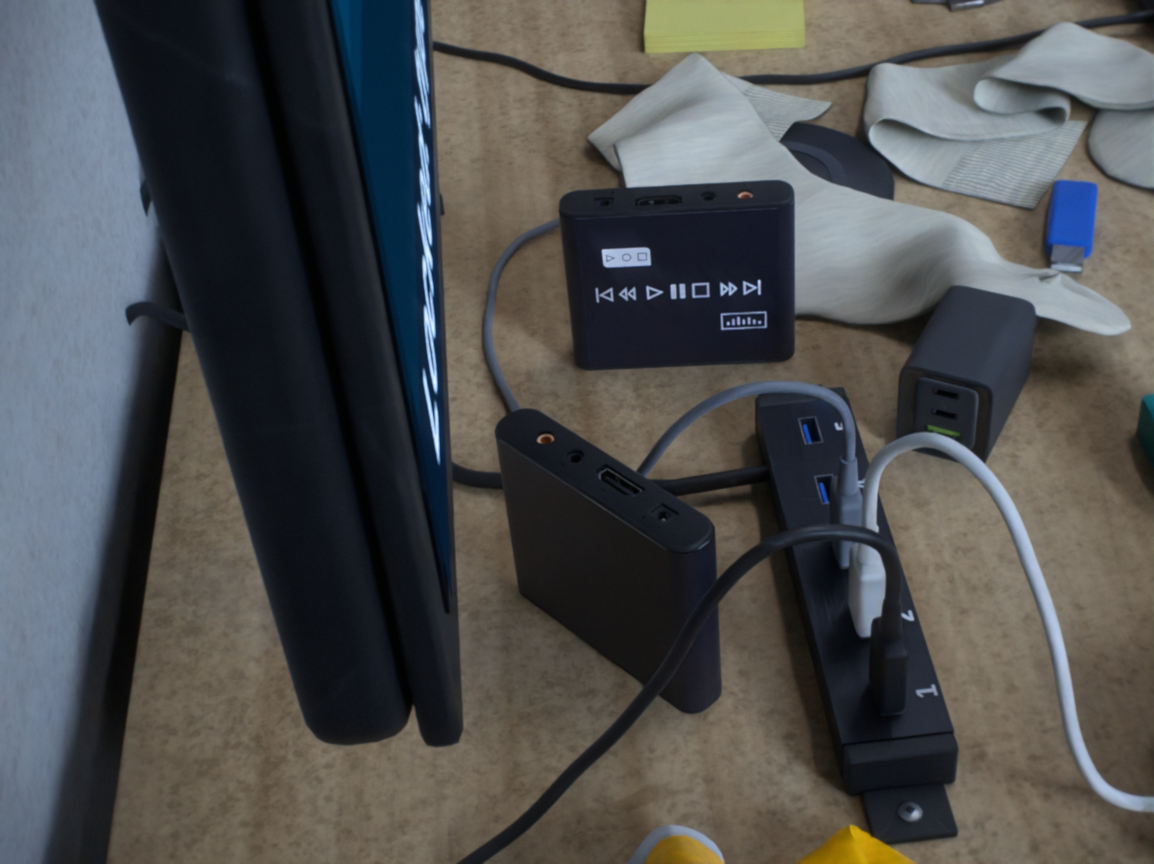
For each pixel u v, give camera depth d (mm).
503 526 593
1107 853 476
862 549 502
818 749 511
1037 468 592
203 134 172
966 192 718
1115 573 553
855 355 646
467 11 878
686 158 722
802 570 544
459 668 244
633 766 512
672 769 510
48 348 591
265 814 510
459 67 836
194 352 682
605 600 524
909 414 596
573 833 496
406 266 220
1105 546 562
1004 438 605
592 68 824
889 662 481
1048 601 452
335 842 500
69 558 586
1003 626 540
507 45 848
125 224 723
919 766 490
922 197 720
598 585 522
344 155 176
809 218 690
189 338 690
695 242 611
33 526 551
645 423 627
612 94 804
